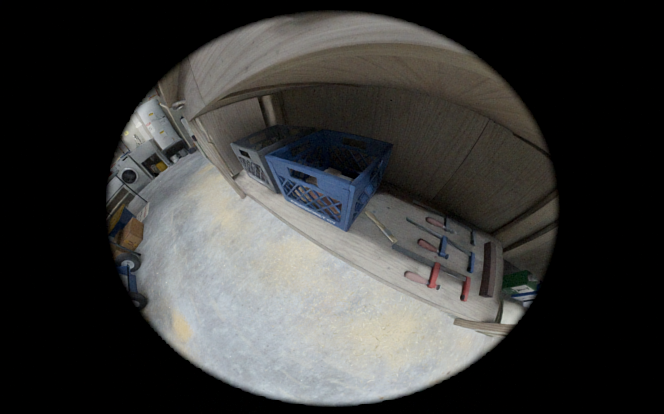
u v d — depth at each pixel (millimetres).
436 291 327
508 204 320
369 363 262
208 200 874
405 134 473
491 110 74
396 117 434
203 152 1245
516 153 196
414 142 476
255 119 764
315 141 536
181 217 758
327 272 559
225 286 478
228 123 626
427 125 384
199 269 513
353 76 129
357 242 474
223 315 375
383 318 404
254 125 793
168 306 304
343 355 299
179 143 1812
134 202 969
